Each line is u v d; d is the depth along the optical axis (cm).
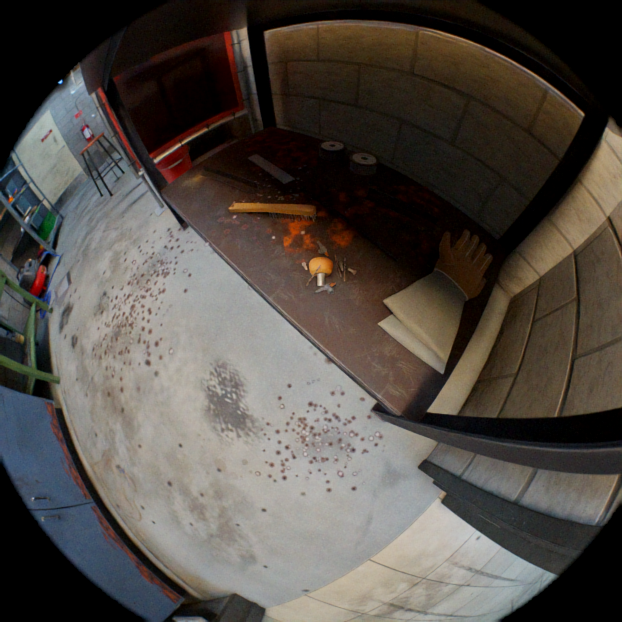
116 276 79.0
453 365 40.5
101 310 72.2
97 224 99.6
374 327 43.7
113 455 49.0
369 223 53.5
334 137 78.0
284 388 62.4
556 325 34.4
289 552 41.5
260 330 68.7
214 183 62.6
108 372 62.0
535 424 11.9
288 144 70.9
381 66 36.3
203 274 76.7
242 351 66.3
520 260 58.1
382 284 47.1
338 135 75.8
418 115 46.9
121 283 77.2
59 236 109.3
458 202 64.3
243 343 67.2
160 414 57.9
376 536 43.8
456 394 60.3
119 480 44.9
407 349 42.0
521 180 38.3
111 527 26.7
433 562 35.5
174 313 71.1
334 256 49.7
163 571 26.4
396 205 55.7
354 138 72.4
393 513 47.1
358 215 54.5
